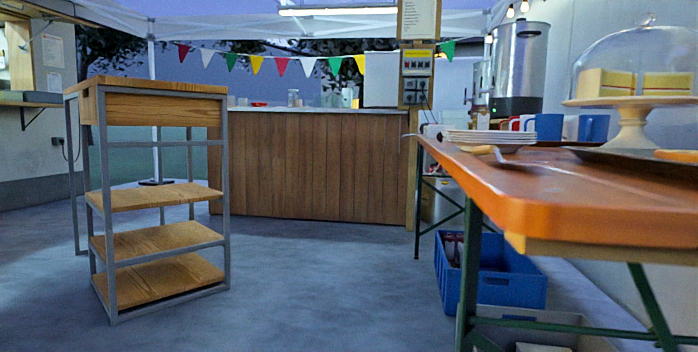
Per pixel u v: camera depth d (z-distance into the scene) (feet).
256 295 5.586
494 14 12.342
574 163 1.761
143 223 9.353
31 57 10.670
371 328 4.748
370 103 9.231
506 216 0.891
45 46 11.106
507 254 6.477
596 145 3.279
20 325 4.639
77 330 4.557
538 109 5.144
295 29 13.739
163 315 4.953
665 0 4.188
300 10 10.169
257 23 13.721
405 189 9.402
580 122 3.471
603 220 0.797
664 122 4.124
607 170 1.484
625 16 4.949
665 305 4.004
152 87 4.683
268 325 4.765
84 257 6.966
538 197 0.864
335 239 8.395
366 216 9.640
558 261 7.308
